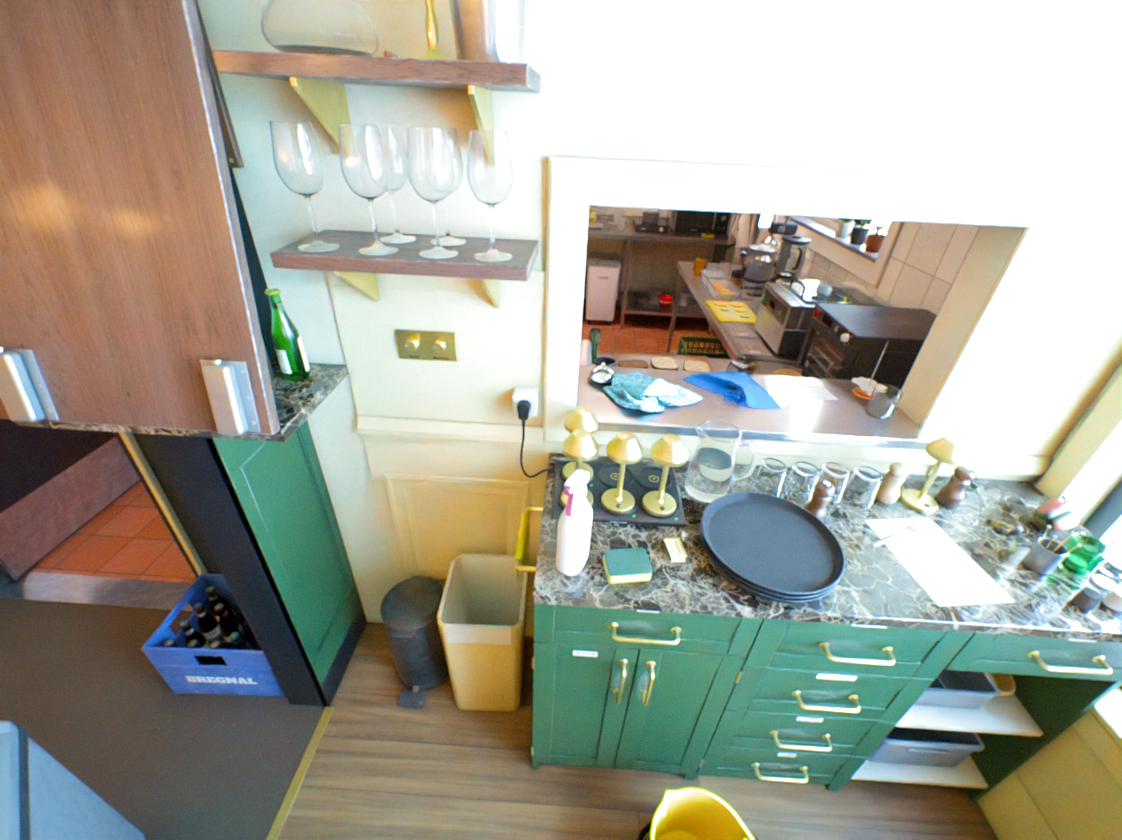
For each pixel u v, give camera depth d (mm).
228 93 970
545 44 903
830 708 1140
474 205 1062
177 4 715
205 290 878
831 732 1272
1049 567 1072
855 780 1521
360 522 1619
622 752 1383
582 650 1119
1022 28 857
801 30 874
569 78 929
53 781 1034
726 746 1333
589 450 1091
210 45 929
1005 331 1138
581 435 1094
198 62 746
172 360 934
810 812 1445
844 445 1339
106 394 968
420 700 1635
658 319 4987
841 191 997
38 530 2086
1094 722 1183
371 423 1375
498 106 960
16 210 838
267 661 1551
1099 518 1297
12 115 781
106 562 2121
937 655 1063
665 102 942
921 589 1037
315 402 1144
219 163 800
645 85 929
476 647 1432
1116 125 927
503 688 1565
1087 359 1178
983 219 1017
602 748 1375
